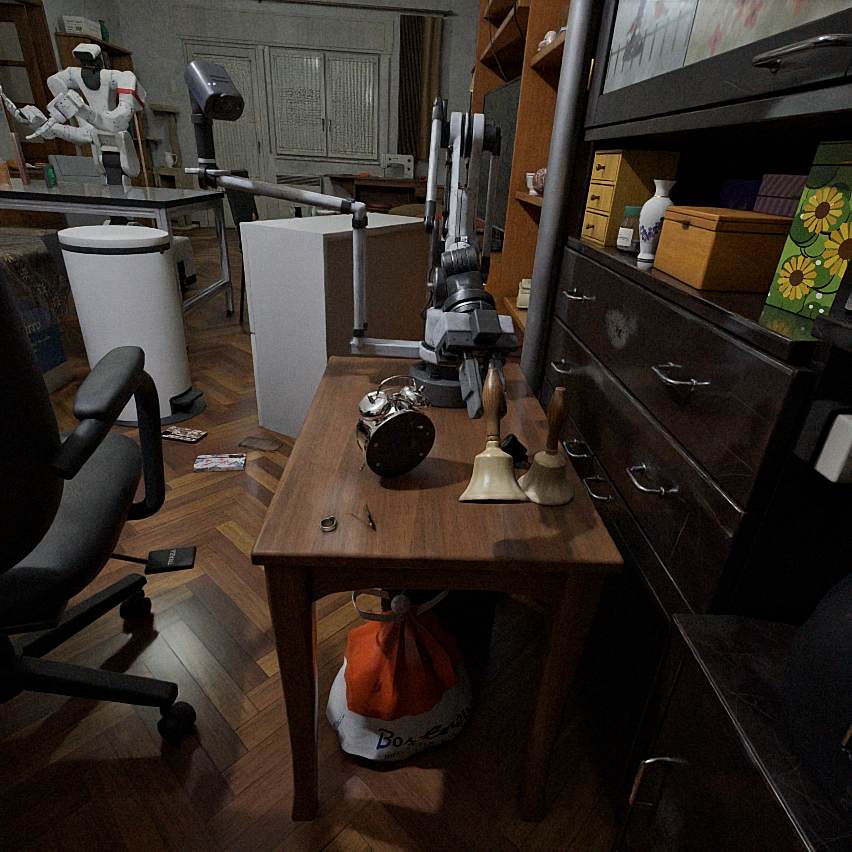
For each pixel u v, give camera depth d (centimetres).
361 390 109.8
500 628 128.8
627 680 81.6
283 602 69.0
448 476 81.4
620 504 86.5
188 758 98.2
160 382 210.0
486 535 68.9
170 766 96.9
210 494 172.7
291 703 78.6
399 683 92.4
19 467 59.6
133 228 201.1
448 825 90.5
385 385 112.9
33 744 99.5
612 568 66.1
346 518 70.6
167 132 702.0
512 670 118.3
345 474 80.4
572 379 112.9
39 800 91.3
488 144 91.8
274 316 191.5
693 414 66.0
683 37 73.8
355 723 96.7
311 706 79.3
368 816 91.1
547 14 176.2
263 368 203.8
